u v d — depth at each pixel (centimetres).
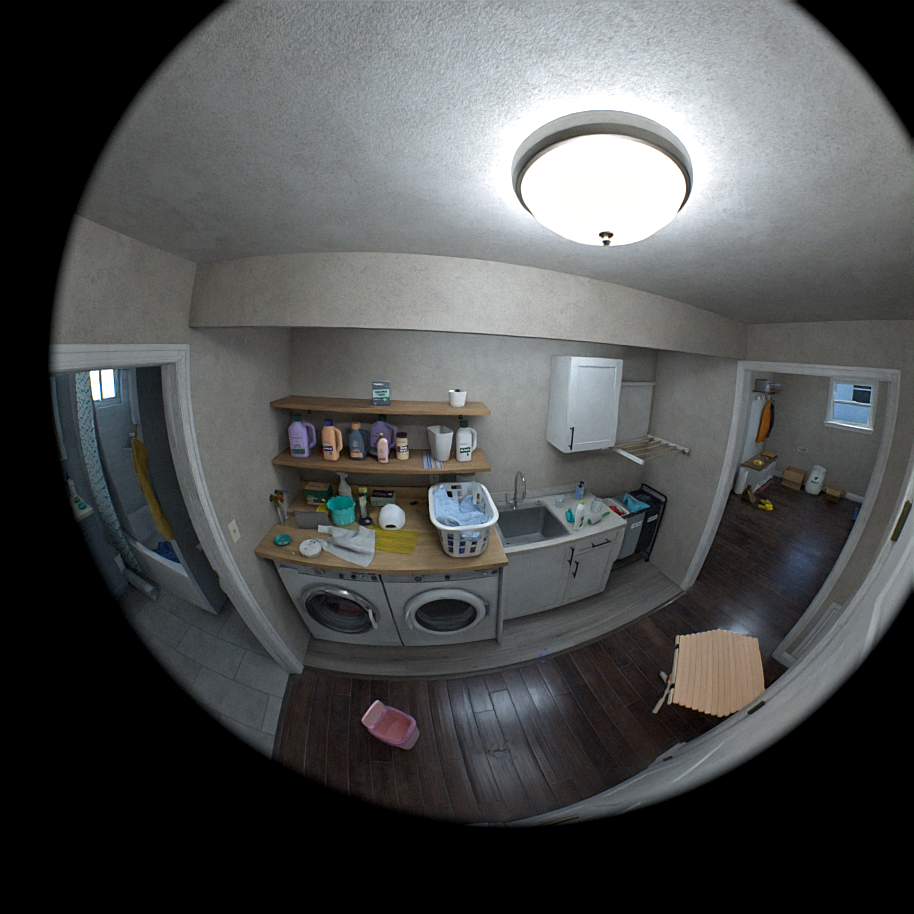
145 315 29.8
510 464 199.4
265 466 107.8
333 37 9.0
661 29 8.8
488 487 195.1
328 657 78.4
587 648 116.0
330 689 54.3
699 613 122.2
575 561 153.5
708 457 171.1
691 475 184.7
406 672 87.6
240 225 40.8
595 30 11.2
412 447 177.0
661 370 232.7
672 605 141.1
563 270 94.3
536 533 191.1
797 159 16.0
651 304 111.6
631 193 29.2
